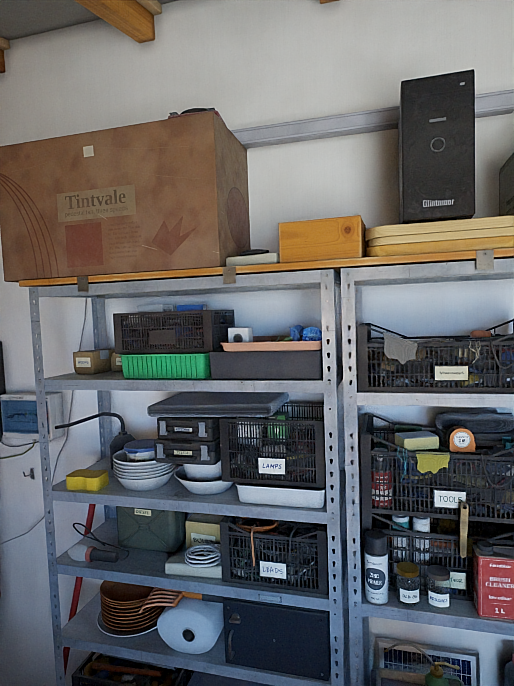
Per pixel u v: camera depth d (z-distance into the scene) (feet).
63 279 5.003
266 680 4.768
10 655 7.364
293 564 4.673
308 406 5.519
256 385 4.552
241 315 5.901
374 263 4.127
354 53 5.299
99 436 6.607
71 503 6.825
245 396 5.270
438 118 3.892
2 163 5.117
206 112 4.572
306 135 5.168
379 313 5.445
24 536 7.106
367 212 5.394
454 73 3.837
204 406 4.902
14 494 7.095
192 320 4.955
